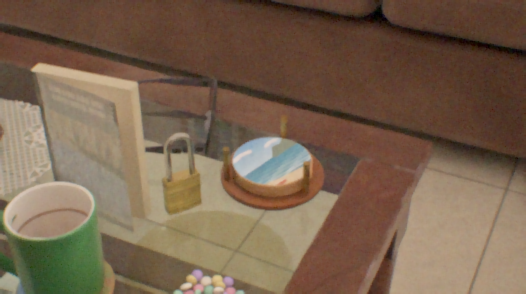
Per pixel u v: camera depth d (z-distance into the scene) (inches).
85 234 26.10
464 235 55.72
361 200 32.87
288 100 70.74
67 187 27.75
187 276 27.61
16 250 26.01
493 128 57.69
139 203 31.54
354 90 61.50
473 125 58.31
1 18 76.42
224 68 66.56
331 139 36.59
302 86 63.69
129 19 68.62
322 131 37.15
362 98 61.57
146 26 68.13
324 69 61.74
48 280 26.43
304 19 60.09
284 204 32.22
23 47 44.16
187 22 65.70
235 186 33.21
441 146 64.64
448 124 59.24
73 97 28.76
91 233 26.44
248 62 64.96
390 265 38.93
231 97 39.74
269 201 32.37
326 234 31.13
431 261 53.56
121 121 29.24
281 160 33.63
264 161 33.58
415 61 57.59
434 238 55.45
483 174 61.52
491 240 55.31
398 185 33.70
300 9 60.17
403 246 54.77
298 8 60.25
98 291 28.08
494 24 51.59
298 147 34.42
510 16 50.83
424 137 65.73
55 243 25.45
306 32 60.63
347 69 60.73
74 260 26.26
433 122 59.76
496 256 54.00
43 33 81.66
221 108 38.89
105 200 31.22
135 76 41.53
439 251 54.37
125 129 29.40
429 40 56.27
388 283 39.89
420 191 59.79
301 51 61.83
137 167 30.37
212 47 65.91
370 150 35.84
